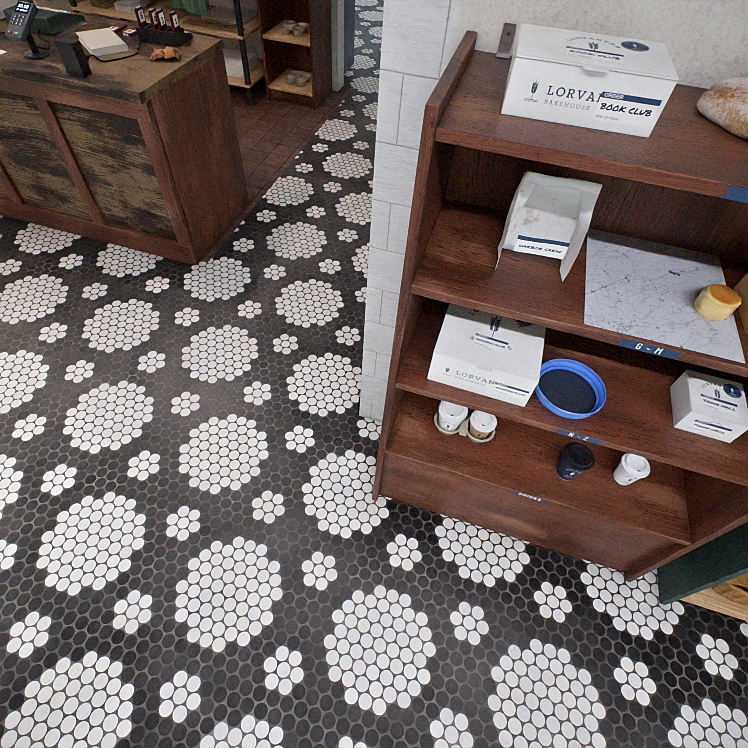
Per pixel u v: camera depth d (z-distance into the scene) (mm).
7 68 2028
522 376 1120
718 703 1502
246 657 1514
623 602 1675
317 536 1764
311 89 3917
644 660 1566
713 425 1140
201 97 2321
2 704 1409
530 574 1718
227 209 2835
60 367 2183
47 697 1424
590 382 1252
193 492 1845
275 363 2262
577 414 1158
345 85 4290
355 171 3380
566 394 1228
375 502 1857
